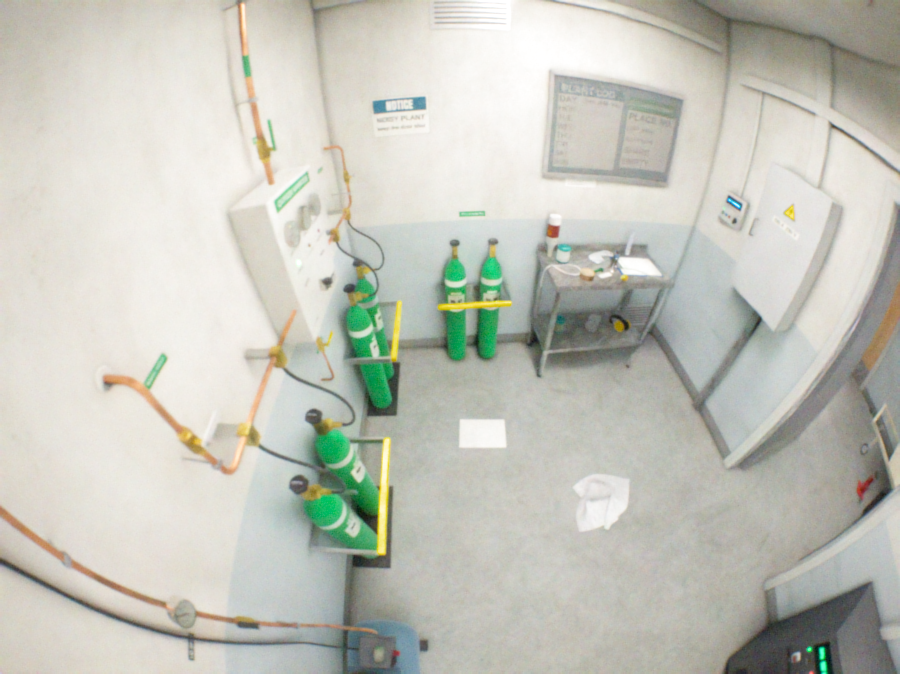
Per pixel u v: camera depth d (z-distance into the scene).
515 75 1.383
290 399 1.079
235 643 0.413
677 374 2.293
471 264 2.156
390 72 1.351
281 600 0.715
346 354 1.782
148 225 0.453
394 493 1.744
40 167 0.149
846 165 0.562
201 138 0.578
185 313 0.579
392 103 1.459
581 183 1.793
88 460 0.266
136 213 0.415
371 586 1.330
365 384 2.216
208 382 0.644
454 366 2.484
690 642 0.836
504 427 2.067
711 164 1.648
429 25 1.197
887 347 1.184
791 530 1.091
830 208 0.702
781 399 1.227
